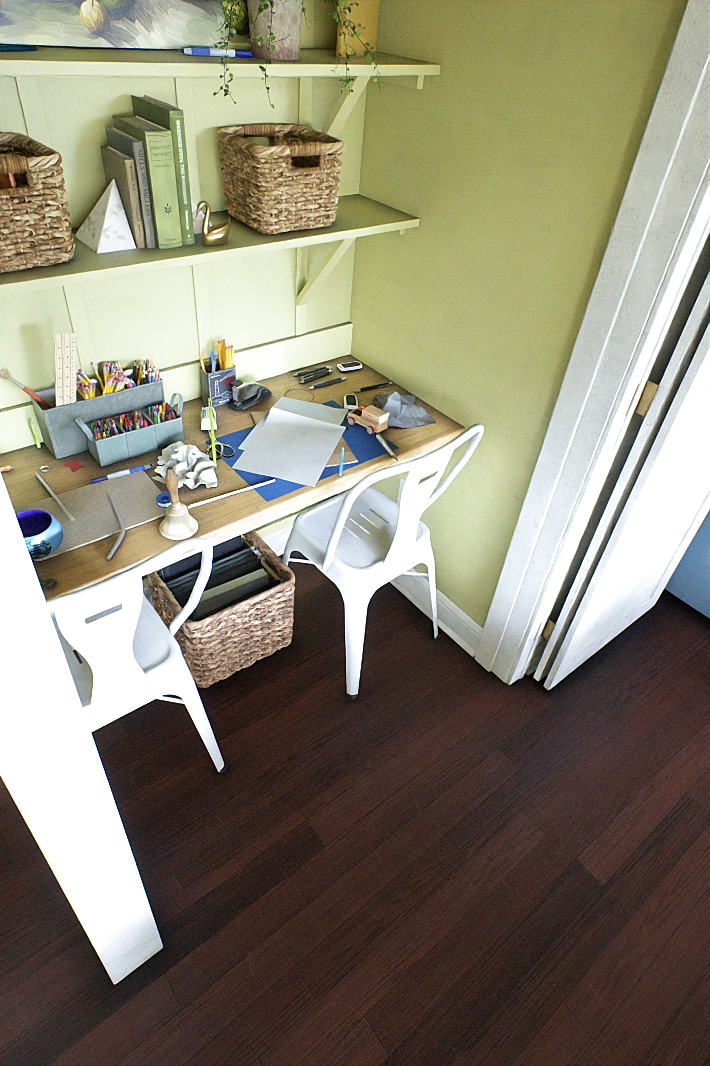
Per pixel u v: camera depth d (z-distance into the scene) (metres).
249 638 1.965
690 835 1.752
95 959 1.438
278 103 1.537
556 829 1.734
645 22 1.125
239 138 1.391
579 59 1.229
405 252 1.757
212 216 1.550
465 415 1.804
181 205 1.333
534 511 1.693
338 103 1.463
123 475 1.523
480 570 2.000
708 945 1.554
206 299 1.691
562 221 1.370
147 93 1.355
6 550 0.648
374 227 1.595
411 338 1.862
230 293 1.733
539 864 1.662
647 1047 1.396
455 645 2.188
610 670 2.158
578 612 1.832
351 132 1.699
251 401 1.814
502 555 1.896
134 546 1.352
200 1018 1.373
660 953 1.532
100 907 1.176
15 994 1.383
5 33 1.093
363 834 1.684
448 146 1.526
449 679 2.079
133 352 1.651
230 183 1.499
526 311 1.521
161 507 1.448
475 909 1.570
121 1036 1.342
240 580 1.974
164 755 1.809
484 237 1.539
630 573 1.931
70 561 1.305
